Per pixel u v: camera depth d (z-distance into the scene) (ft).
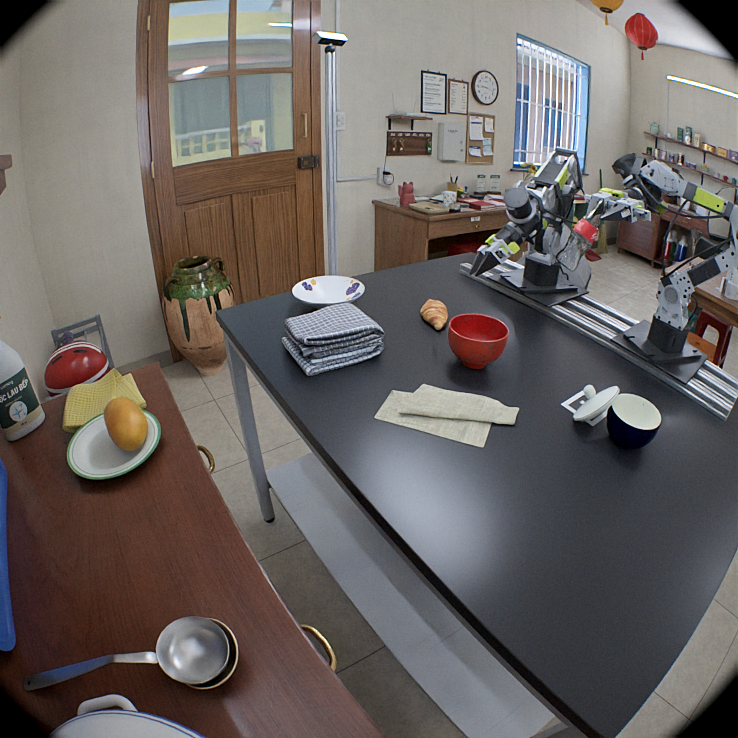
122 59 4.845
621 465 2.069
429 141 8.962
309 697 1.114
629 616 1.314
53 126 4.750
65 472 1.907
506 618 1.414
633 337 3.022
